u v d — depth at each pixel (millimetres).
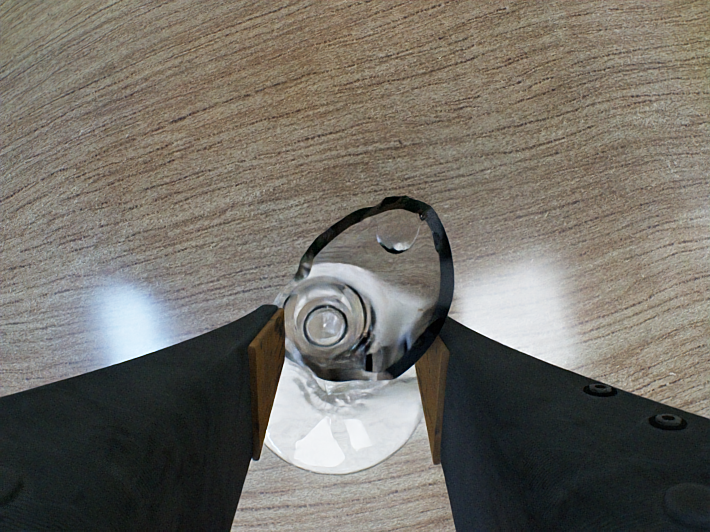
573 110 239
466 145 244
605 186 236
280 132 253
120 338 256
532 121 241
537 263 238
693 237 230
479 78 245
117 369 57
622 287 233
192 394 53
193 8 261
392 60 249
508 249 240
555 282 237
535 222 239
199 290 253
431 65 247
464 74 245
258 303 250
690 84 233
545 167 240
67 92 267
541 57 242
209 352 67
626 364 231
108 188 261
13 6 275
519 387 54
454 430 68
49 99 268
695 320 228
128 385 52
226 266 252
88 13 268
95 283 259
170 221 256
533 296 238
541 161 240
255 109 255
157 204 258
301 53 254
